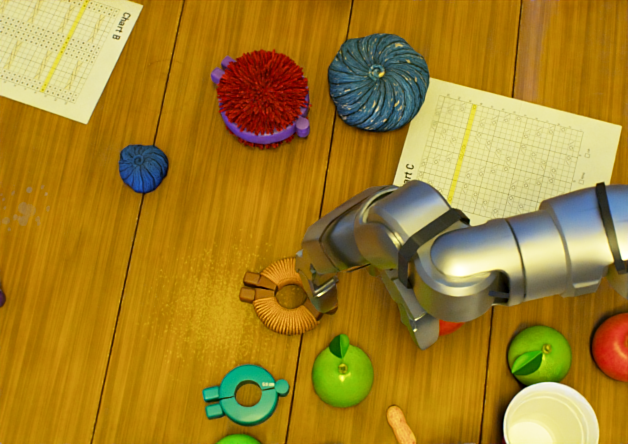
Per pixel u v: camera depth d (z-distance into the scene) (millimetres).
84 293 1075
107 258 1086
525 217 735
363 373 994
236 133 1089
